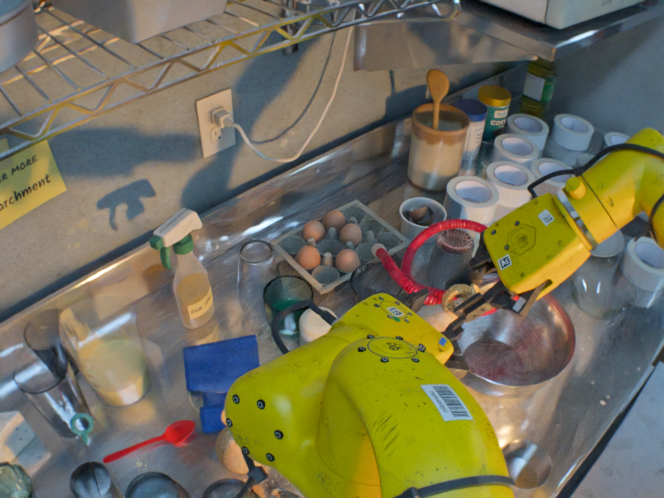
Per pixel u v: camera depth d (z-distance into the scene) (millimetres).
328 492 356
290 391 382
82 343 823
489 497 258
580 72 1508
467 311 647
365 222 1119
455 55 933
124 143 854
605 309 994
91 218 885
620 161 547
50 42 673
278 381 386
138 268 959
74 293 884
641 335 947
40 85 698
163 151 918
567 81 1558
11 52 415
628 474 852
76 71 727
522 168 1237
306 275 1003
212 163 1010
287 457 380
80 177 829
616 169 547
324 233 1076
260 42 487
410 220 1129
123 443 787
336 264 1019
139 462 766
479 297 636
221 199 1076
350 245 1039
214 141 975
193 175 994
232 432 404
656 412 941
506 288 621
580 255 576
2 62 410
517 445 756
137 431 804
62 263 887
